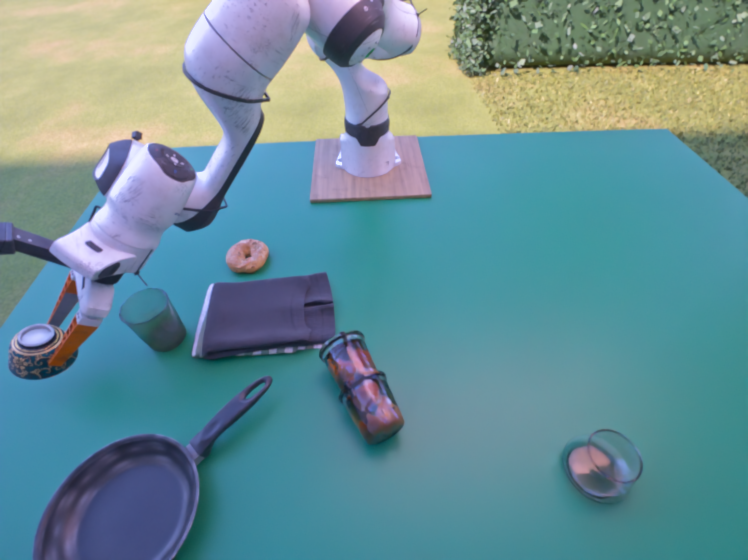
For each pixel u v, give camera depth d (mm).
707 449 567
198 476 550
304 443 581
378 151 1002
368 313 745
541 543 492
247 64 479
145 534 498
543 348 689
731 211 948
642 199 983
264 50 475
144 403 626
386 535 500
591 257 843
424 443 579
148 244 540
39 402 627
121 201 496
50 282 809
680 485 534
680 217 933
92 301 531
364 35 523
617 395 627
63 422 604
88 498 524
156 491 533
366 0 511
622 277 802
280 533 503
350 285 794
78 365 674
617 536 495
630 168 1081
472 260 840
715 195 993
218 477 549
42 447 578
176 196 518
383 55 836
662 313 738
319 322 719
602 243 873
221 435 590
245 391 585
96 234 509
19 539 497
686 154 1132
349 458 566
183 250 871
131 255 527
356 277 809
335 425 599
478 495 531
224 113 524
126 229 511
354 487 539
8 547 491
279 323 700
